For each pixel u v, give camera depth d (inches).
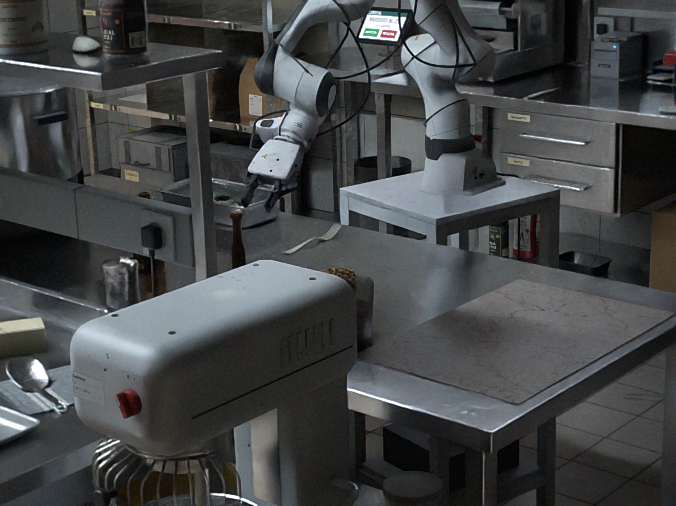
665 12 197.43
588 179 182.12
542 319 105.80
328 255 123.56
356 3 121.50
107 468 97.32
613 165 179.12
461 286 114.20
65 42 98.59
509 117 187.94
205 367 74.68
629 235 212.16
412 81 200.63
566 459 161.37
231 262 122.47
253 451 87.04
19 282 115.06
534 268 118.15
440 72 133.71
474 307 108.88
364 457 148.66
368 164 231.59
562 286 113.39
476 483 89.77
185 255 97.78
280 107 228.35
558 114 182.15
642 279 195.62
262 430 85.98
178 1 254.50
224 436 78.91
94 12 254.63
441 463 136.16
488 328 104.30
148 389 73.33
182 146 255.51
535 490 153.99
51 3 271.88
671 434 111.31
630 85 192.39
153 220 98.60
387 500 123.95
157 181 258.62
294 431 84.19
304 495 85.30
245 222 131.82
